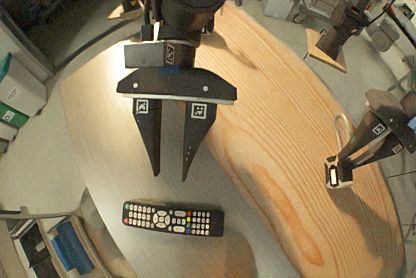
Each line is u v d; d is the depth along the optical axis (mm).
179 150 327
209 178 312
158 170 251
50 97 1420
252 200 298
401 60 1786
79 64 1530
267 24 1663
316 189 300
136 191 305
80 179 1180
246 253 272
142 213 273
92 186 305
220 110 347
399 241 236
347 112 352
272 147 325
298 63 388
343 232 271
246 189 304
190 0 114
